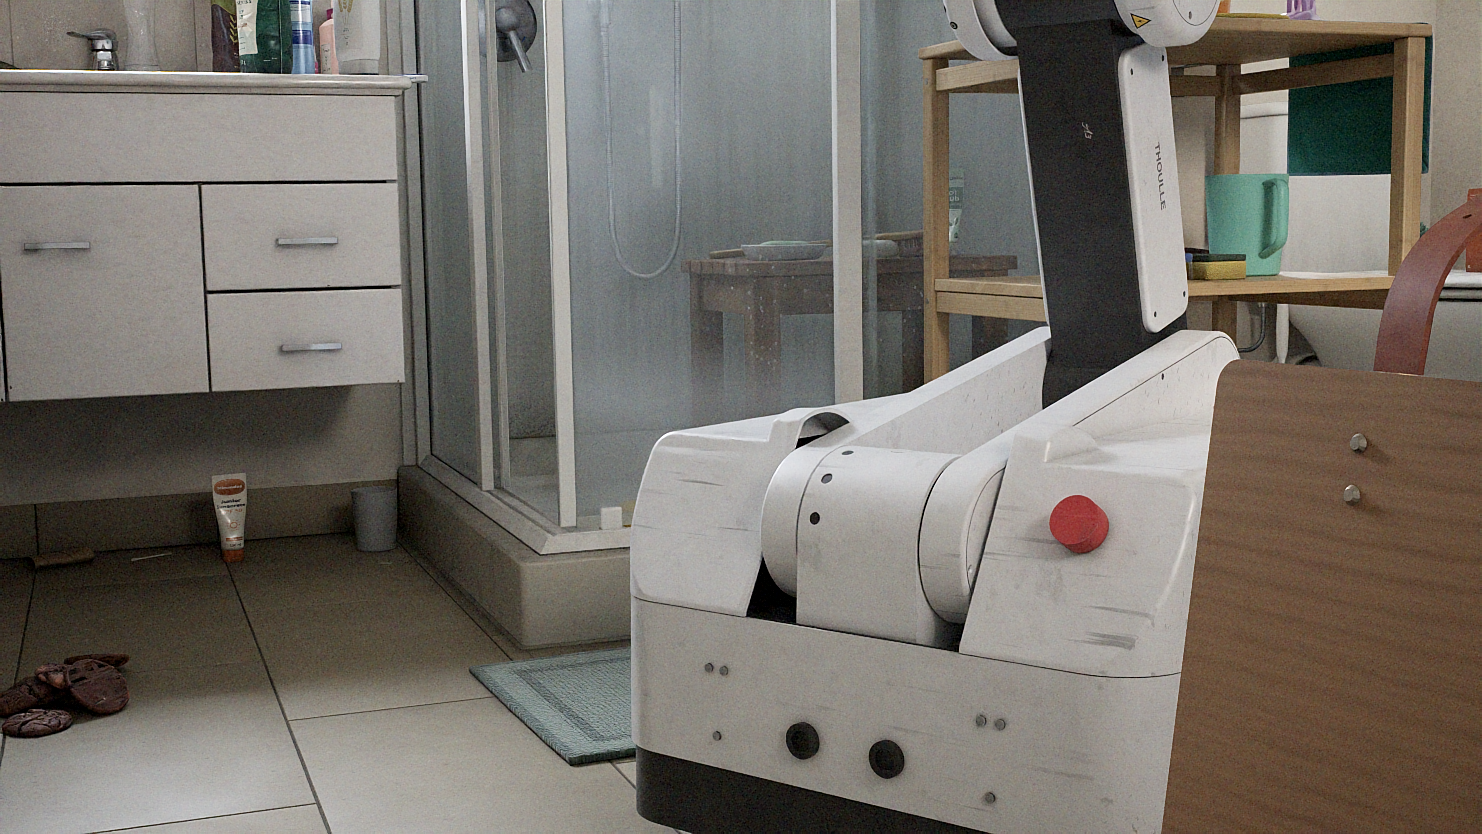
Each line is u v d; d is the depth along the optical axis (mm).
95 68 2813
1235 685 694
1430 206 3969
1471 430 599
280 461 3090
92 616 2487
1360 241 3692
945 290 2317
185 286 2544
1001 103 2952
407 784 1712
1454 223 658
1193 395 1574
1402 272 657
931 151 2328
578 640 2276
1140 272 1575
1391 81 2222
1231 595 700
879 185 3423
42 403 2937
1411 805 610
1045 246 1621
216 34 2845
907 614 1291
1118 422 1452
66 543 2964
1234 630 697
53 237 2472
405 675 2130
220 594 2624
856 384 2443
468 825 1592
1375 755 626
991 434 1592
